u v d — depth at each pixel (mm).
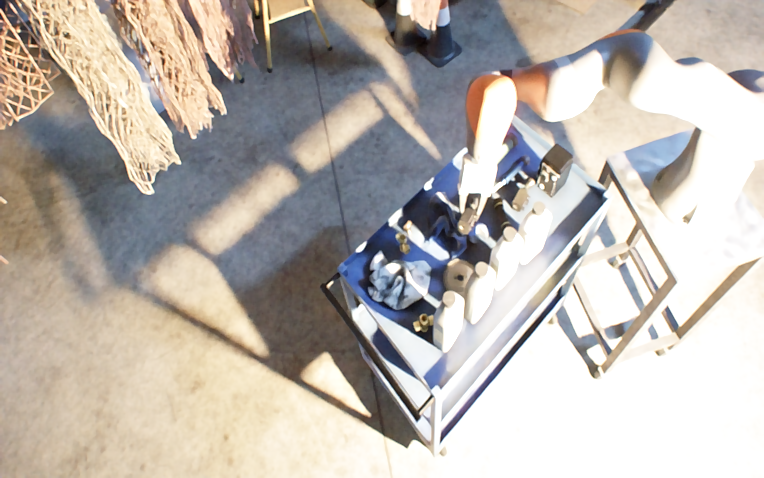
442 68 3370
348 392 2357
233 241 2843
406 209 1787
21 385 2536
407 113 3198
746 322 2339
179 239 2887
